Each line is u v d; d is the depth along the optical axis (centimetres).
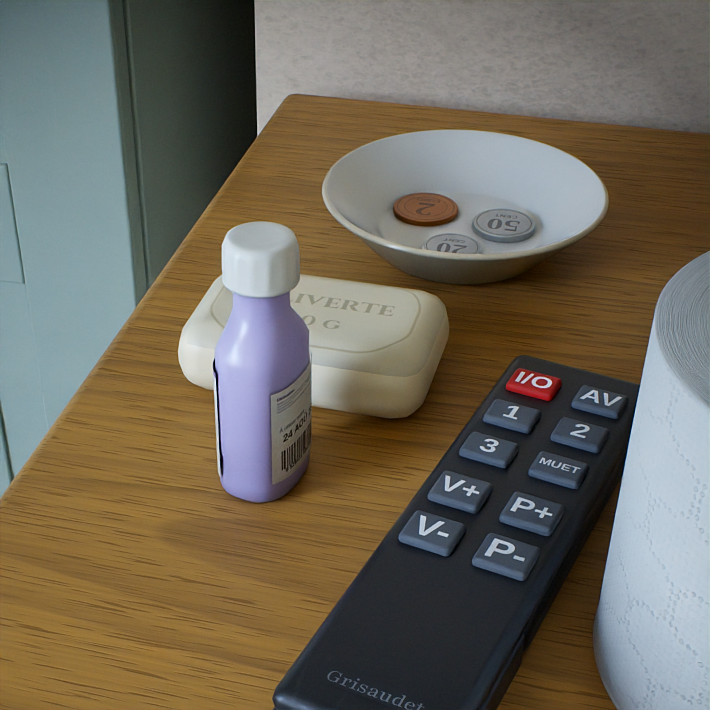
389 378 41.9
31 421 91.5
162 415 44.0
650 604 30.9
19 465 94.4
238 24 91.7
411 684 31.7
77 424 43.7
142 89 76.7
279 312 37.0
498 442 38.6
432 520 35.9
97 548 38.9
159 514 40.0
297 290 44.9
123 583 37.7
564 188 52.3
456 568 34.8
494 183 54.2
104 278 81.8
